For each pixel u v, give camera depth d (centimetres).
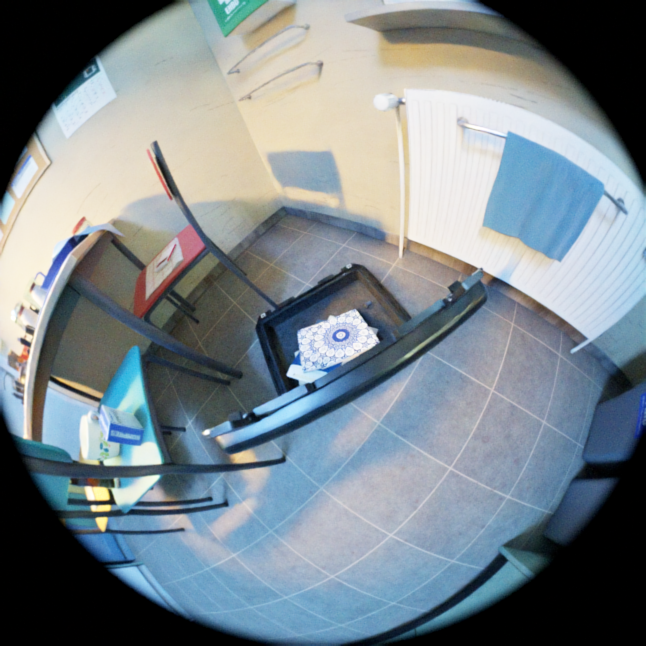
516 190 24.9
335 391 22.2
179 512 27.5
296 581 23.2
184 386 79.8
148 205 64.7
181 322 105.0
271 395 68.8
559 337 45.2
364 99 41.7
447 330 23.0
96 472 7.1
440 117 28.2
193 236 59.7
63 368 41.0
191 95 45.1
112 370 74.0
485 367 53.5
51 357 13.9
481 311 64.0
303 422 21.8
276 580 23.2
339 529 37.3
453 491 35.7
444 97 23.0
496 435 40.4
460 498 33.3
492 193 30.1
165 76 26.6
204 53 28.7
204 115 58.3
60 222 26.4
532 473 25.9
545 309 49.3
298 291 92.1
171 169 64.3
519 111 13.2
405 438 50.4
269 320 77.3
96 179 34.7
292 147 79.3
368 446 52.1
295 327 80.1
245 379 74.8
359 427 56.1
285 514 43.0
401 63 24.0
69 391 44.0
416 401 55.7
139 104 28.7
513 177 23.4
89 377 58.9
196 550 29.7
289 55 32.5
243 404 69.1
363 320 69.3
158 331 41.5
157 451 21.4
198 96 48.1
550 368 42.0
